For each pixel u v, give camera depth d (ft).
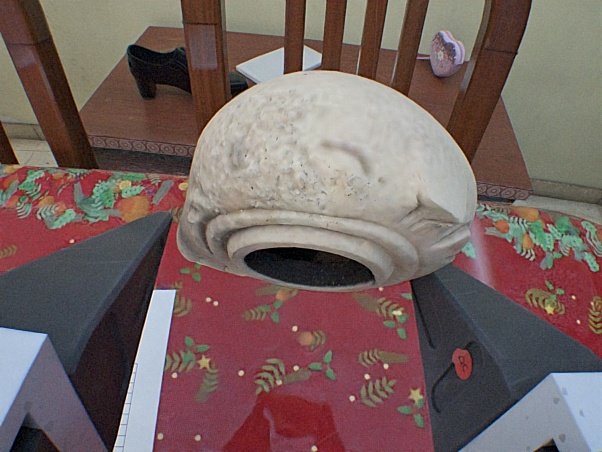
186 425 0.745
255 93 0.191
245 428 0.752
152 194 1.084
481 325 0.246
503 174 2.323
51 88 1.091
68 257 0.236
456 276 0.315
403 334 0.892
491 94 1.193
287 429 0.756
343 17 1.065
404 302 0.942
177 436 0.733
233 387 0.799
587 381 0.172
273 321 0.894
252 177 0.187
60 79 1.116
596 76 3.235
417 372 0.840
